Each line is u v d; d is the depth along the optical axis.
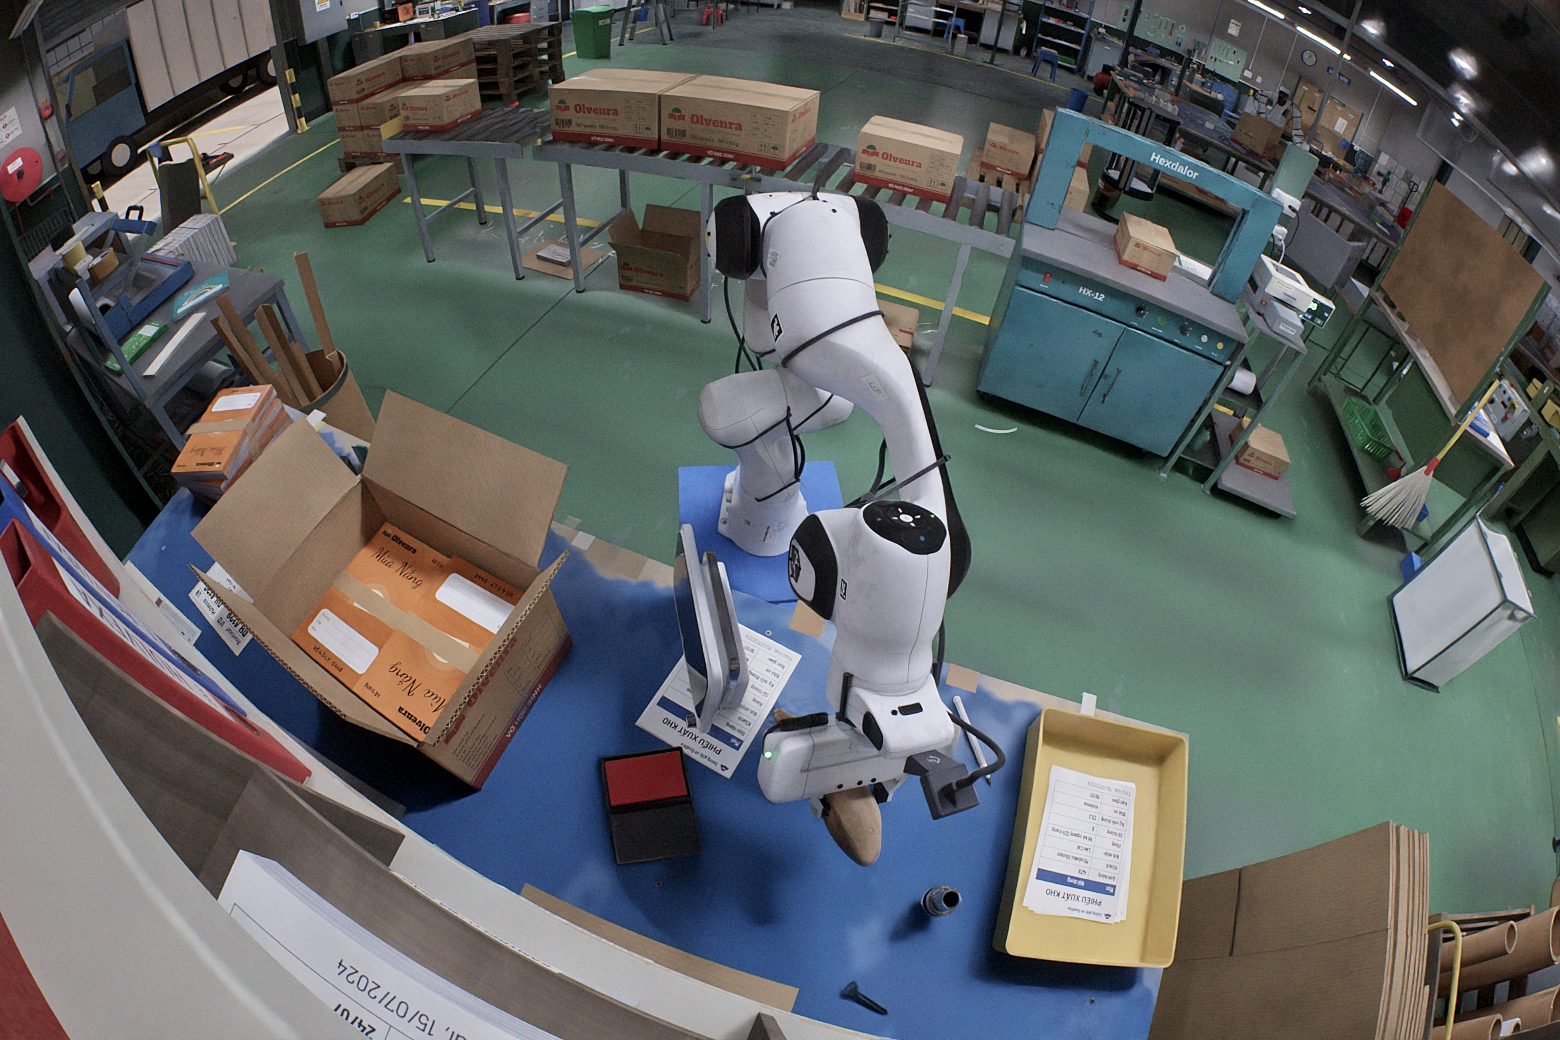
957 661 1.765
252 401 0.983
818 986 0.601
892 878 0.694
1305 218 3.439
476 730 0.668
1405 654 1.760
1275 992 0.574
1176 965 0.832
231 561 0.621
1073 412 2.294
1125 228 1.931
